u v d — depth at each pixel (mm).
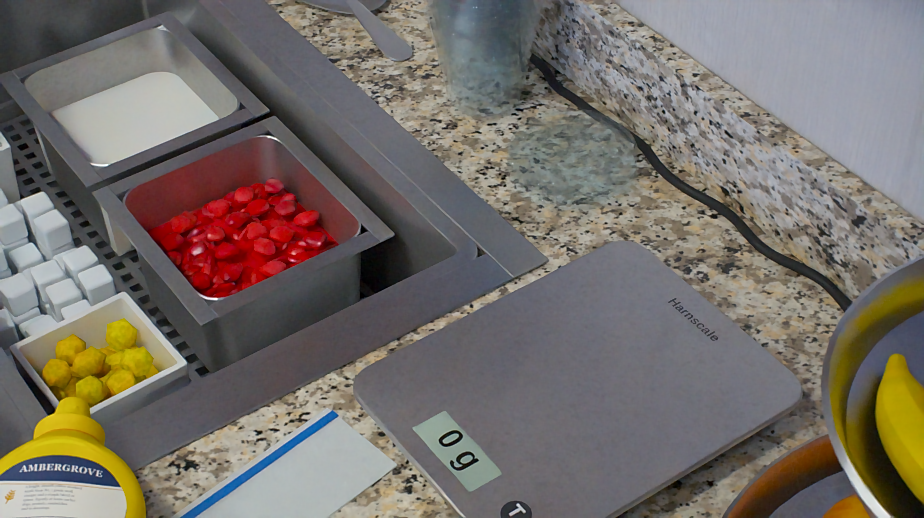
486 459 922
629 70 1163
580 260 1045
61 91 1339
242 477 950
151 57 1373
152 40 1363
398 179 1153
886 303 732
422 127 1200
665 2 1128
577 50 1211
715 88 1097
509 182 1151
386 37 1277
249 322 1142
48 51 1417
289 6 1322
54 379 1090
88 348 1102
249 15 1308
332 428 981
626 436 933
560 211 1127
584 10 1180
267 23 1299
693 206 1128
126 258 1292
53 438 889
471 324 1003
